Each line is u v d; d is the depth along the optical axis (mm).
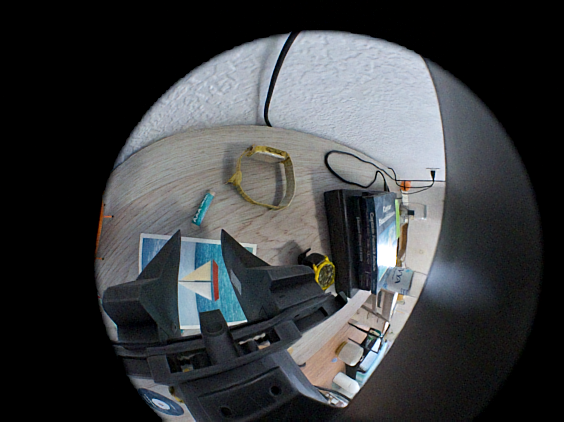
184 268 97
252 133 117
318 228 236
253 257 80
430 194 1094
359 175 305
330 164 228
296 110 117
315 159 201
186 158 73
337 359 2470
